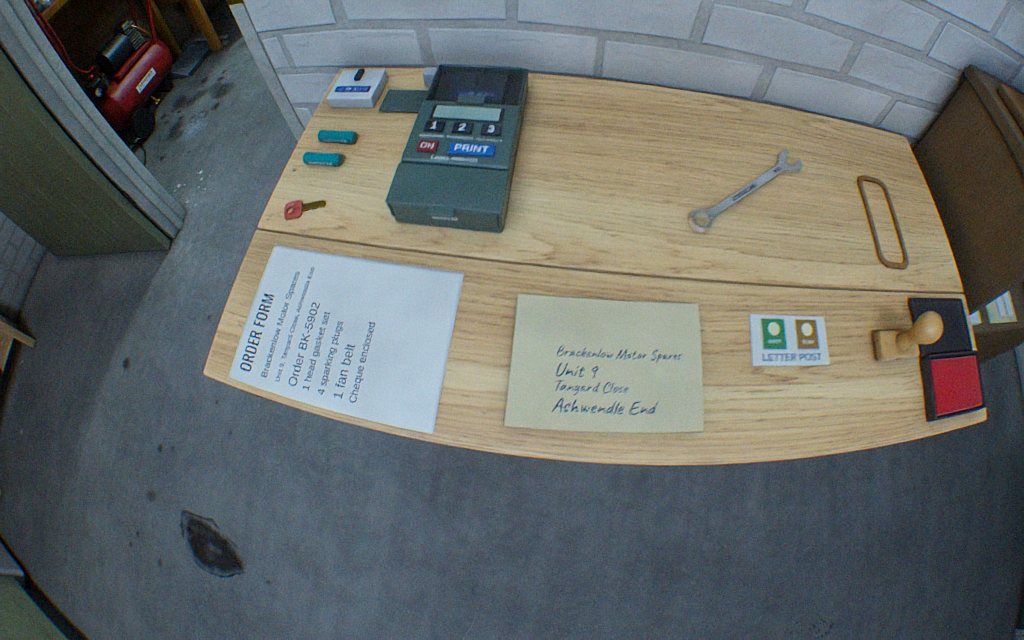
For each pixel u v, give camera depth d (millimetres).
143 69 1550
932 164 452
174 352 1075
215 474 882
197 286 1207
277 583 730
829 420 299
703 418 308
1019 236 274
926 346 319
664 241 409
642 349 344
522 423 314
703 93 528
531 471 932
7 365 944
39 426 840
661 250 404
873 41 398
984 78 332
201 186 1443
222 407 994
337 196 448
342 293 386
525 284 389
